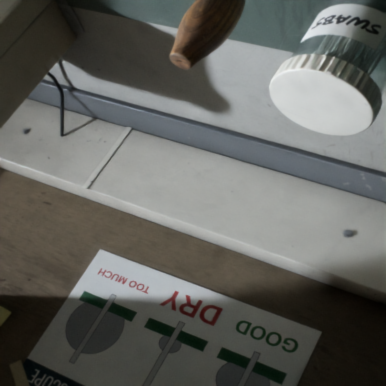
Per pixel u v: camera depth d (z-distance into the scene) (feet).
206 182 2.373
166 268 2.339
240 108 2.079
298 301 2.166
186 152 2.471
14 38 1.880
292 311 2.150
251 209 2.268
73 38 2.120
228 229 2.242
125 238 2.448
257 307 2.184
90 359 2.196
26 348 2.274
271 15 1.574
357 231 2.137
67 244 2.487
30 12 1.897
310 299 2.161
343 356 2.033
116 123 2.626
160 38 1.916
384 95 1.673
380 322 2.070
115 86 2.352
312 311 2.136
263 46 1.705
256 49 1.746
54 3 1.974
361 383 1.976
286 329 2.114
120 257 2.399
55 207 2.600
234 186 2.338
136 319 2.244
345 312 2.112
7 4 1.853
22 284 2.427
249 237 2.207
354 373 1.997
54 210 2.592
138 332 2.215
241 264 2.287
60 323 2.296
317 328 2.101
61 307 2.331
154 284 2.307
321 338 2.080
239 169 2.376
